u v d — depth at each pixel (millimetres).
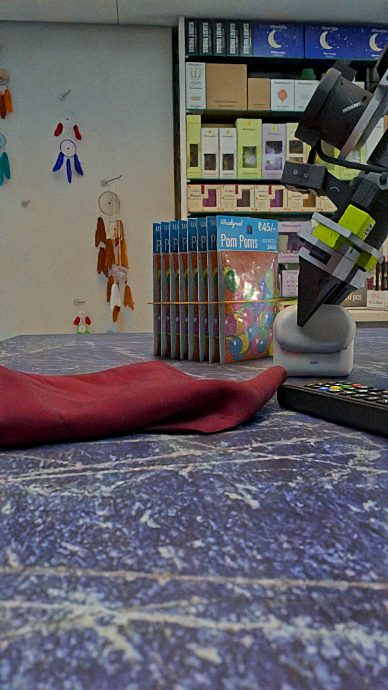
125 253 2856
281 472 290
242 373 647
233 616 161
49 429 342
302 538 212
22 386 361
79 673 138
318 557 197
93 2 2609
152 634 153
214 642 150
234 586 178
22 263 2882
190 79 2774
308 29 2806
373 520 228
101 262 2831
